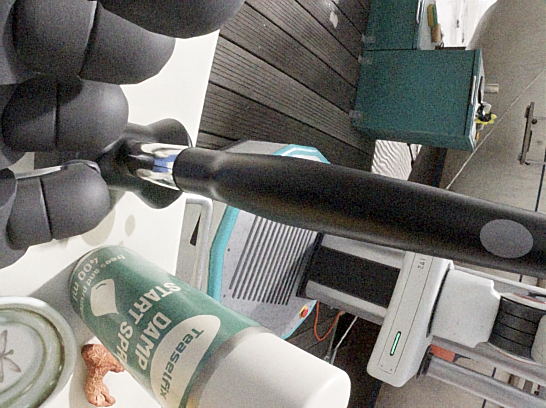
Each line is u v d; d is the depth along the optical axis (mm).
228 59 955
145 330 152
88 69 50
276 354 133
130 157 160
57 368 196
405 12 1504
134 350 151
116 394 256
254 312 867
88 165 85
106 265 200
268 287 894
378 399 2342
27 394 185
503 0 2339
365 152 1909
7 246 68
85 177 77
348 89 1589
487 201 72
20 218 66
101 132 69
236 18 941
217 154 125
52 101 60
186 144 201
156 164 144
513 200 1838
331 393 120
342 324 4672
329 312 1947
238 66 994
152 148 152
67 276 209
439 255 77
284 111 1221
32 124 59
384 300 885
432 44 1669
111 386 251
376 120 1592
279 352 134
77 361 223
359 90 1653
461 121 1344
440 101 1402
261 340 142
